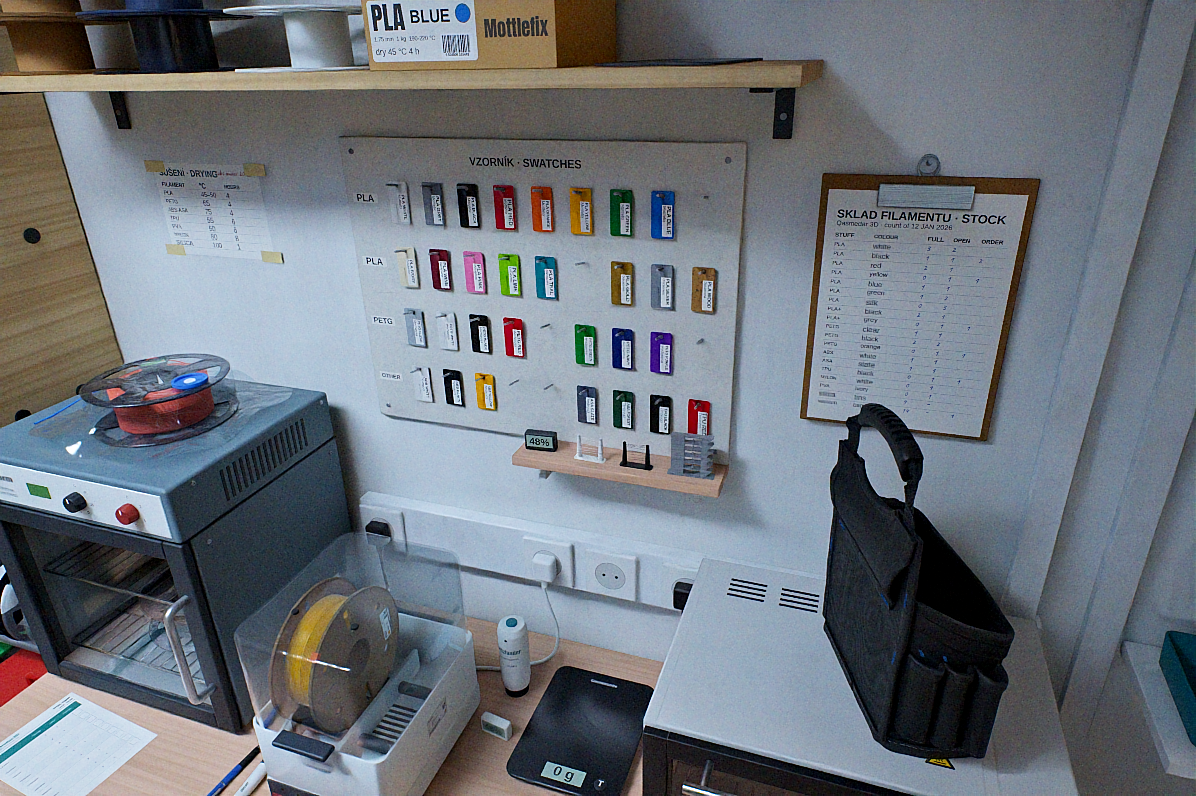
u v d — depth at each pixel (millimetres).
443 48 762
